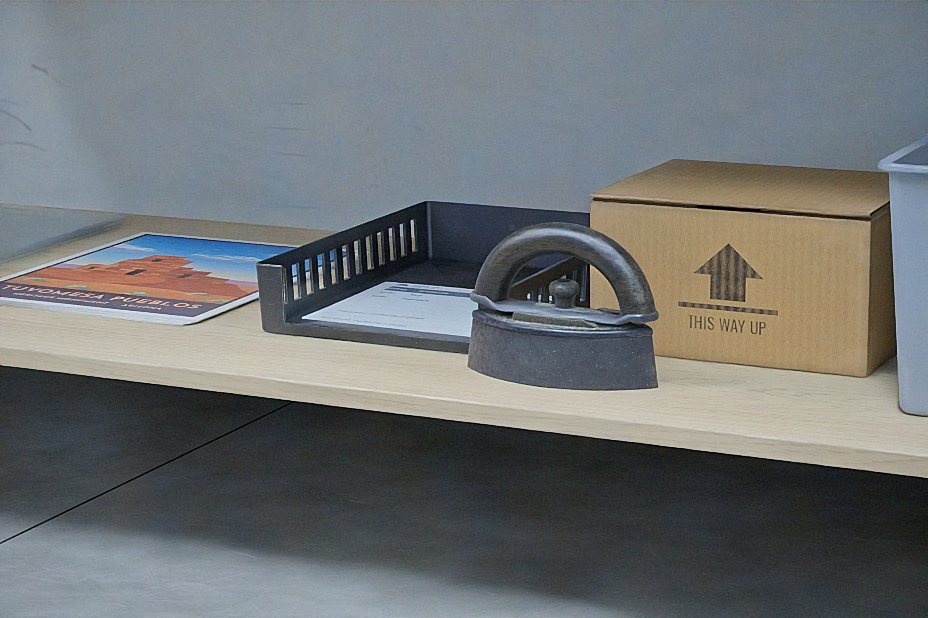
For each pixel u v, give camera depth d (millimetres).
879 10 2301
